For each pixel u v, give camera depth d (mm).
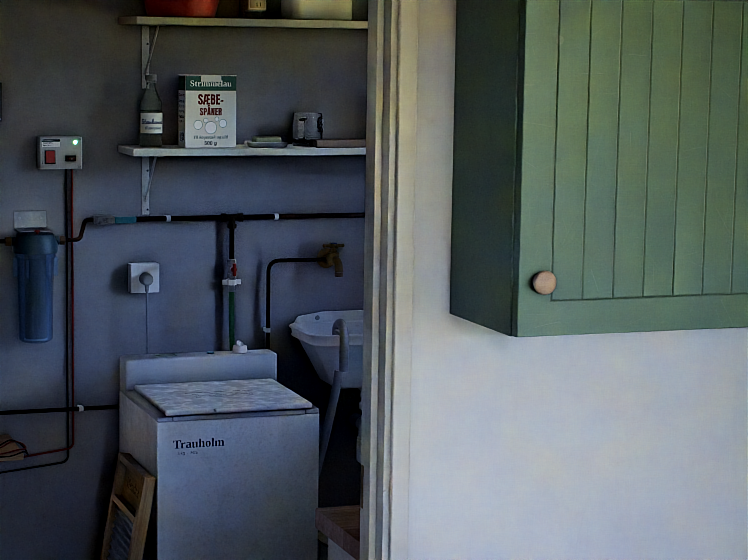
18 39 5088
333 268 5496
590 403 2860
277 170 5396
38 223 5170
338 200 5474
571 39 2502
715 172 2607
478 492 2813
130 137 5232
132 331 5307
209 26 5270
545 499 2854
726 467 2961
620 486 2897
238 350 5207
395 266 2706
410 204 2700
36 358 5221
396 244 2701
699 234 2611
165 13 5012
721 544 2976
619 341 2863
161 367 5113
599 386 2861
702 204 2606
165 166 5278
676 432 2920
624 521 2908
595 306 2568
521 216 2511
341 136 5451
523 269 2522
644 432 2900
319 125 5311
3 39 5074
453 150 2720
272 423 4843
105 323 5277
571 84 2511
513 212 2529
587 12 2506
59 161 5127
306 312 5484
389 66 2679
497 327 2589
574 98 2515
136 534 4758
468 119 2664
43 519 5288
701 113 2587
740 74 2601
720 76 2589
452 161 2727
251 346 5438
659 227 2587
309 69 5390
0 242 5060
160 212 5291
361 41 5434
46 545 5301
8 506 5248
